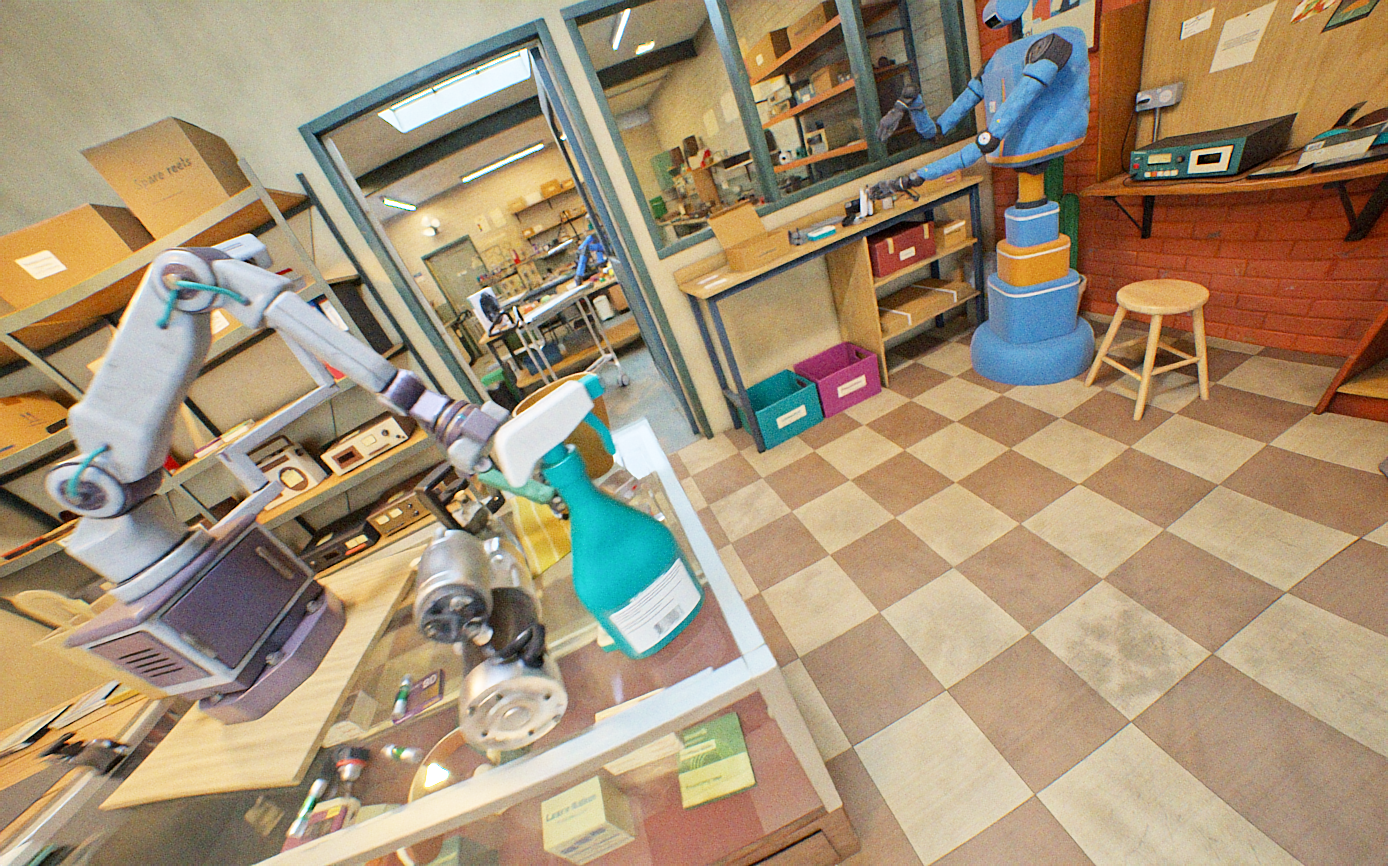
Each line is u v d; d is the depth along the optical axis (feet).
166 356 1.284
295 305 1.385
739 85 6.049
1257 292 4.739
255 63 4.322
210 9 4.011
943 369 7.494
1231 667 2.661
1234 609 2.924
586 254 13.836
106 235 3.769
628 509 1.214
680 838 2.098
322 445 6.470
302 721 1.546
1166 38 4.420
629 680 3.045
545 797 2.511
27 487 5.321
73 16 3.783
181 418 5.638
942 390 7.010
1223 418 4.340
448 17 4.718
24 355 3.886
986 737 3.066
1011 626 3.678
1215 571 3.203
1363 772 2.107
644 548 1.224
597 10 5.136
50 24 3.771
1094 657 3.162
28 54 3.810
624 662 3.190
